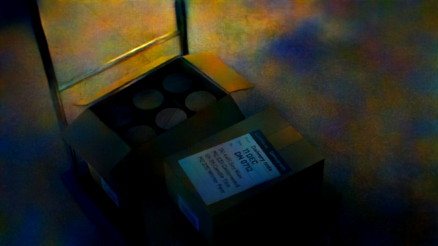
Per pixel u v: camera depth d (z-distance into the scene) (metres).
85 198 2.102
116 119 1.943
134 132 1.908
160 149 1.841
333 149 2.413
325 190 1.797
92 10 2.989
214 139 1.757
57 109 1.982
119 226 2.025
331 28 2.843
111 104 1.987
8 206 2.309
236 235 1.697
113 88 1.992
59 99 1.963
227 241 1.692
